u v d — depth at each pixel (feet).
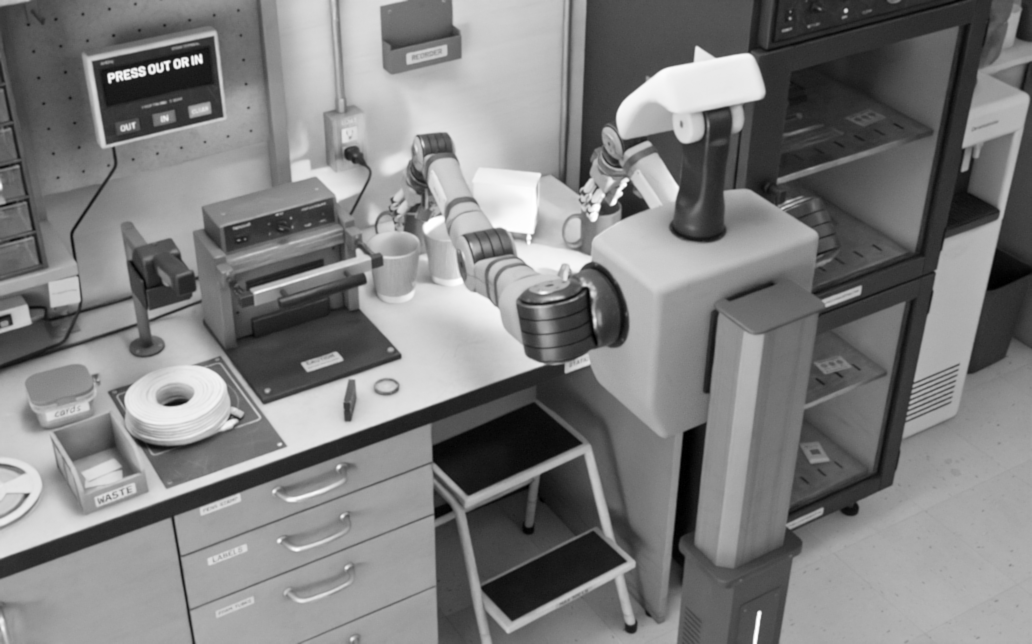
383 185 9.545
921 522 11.482
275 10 8.306
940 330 11.752
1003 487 11.853
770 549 6.837
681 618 7.109
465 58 9.397
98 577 7.372
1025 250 13.267
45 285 8.201
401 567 8.586
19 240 7.926
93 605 7.445
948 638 10.419
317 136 9.078
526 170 10.156
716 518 6.632
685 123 6.064
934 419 12.389
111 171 8.018
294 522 7.928
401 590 8.688
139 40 7.740
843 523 11.467
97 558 7.307
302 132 9.003
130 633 7.679
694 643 7.066
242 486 7.463
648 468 9.966
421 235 9.204
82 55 7.604
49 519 7.110
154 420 7.500
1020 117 10.899
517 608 9.604
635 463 10.110
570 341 6.198
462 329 8.559
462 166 9.827
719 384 6.282
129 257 7.991
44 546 6.968
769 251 6.308
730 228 6.457
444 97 9.460
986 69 11.508
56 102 7.936
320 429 7.733
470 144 9.770
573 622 10.533
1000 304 12.801
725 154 6.147
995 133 10.828
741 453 6.359
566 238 9.478
